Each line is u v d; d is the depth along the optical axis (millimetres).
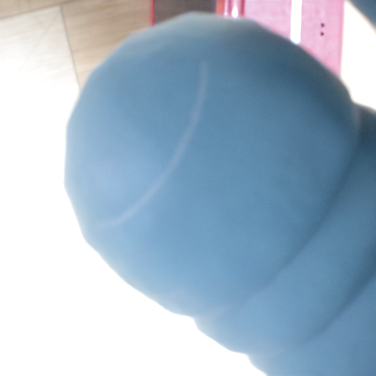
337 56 118
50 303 173
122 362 184
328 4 115
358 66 181
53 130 162
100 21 158
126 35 160
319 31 116
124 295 179
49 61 157
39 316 174
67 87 160
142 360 186
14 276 169
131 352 184
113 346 182
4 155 160
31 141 161
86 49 159
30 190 164
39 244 168
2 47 153
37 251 169
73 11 155
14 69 155
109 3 157
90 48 159
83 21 156
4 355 174
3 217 164
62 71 158
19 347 174
